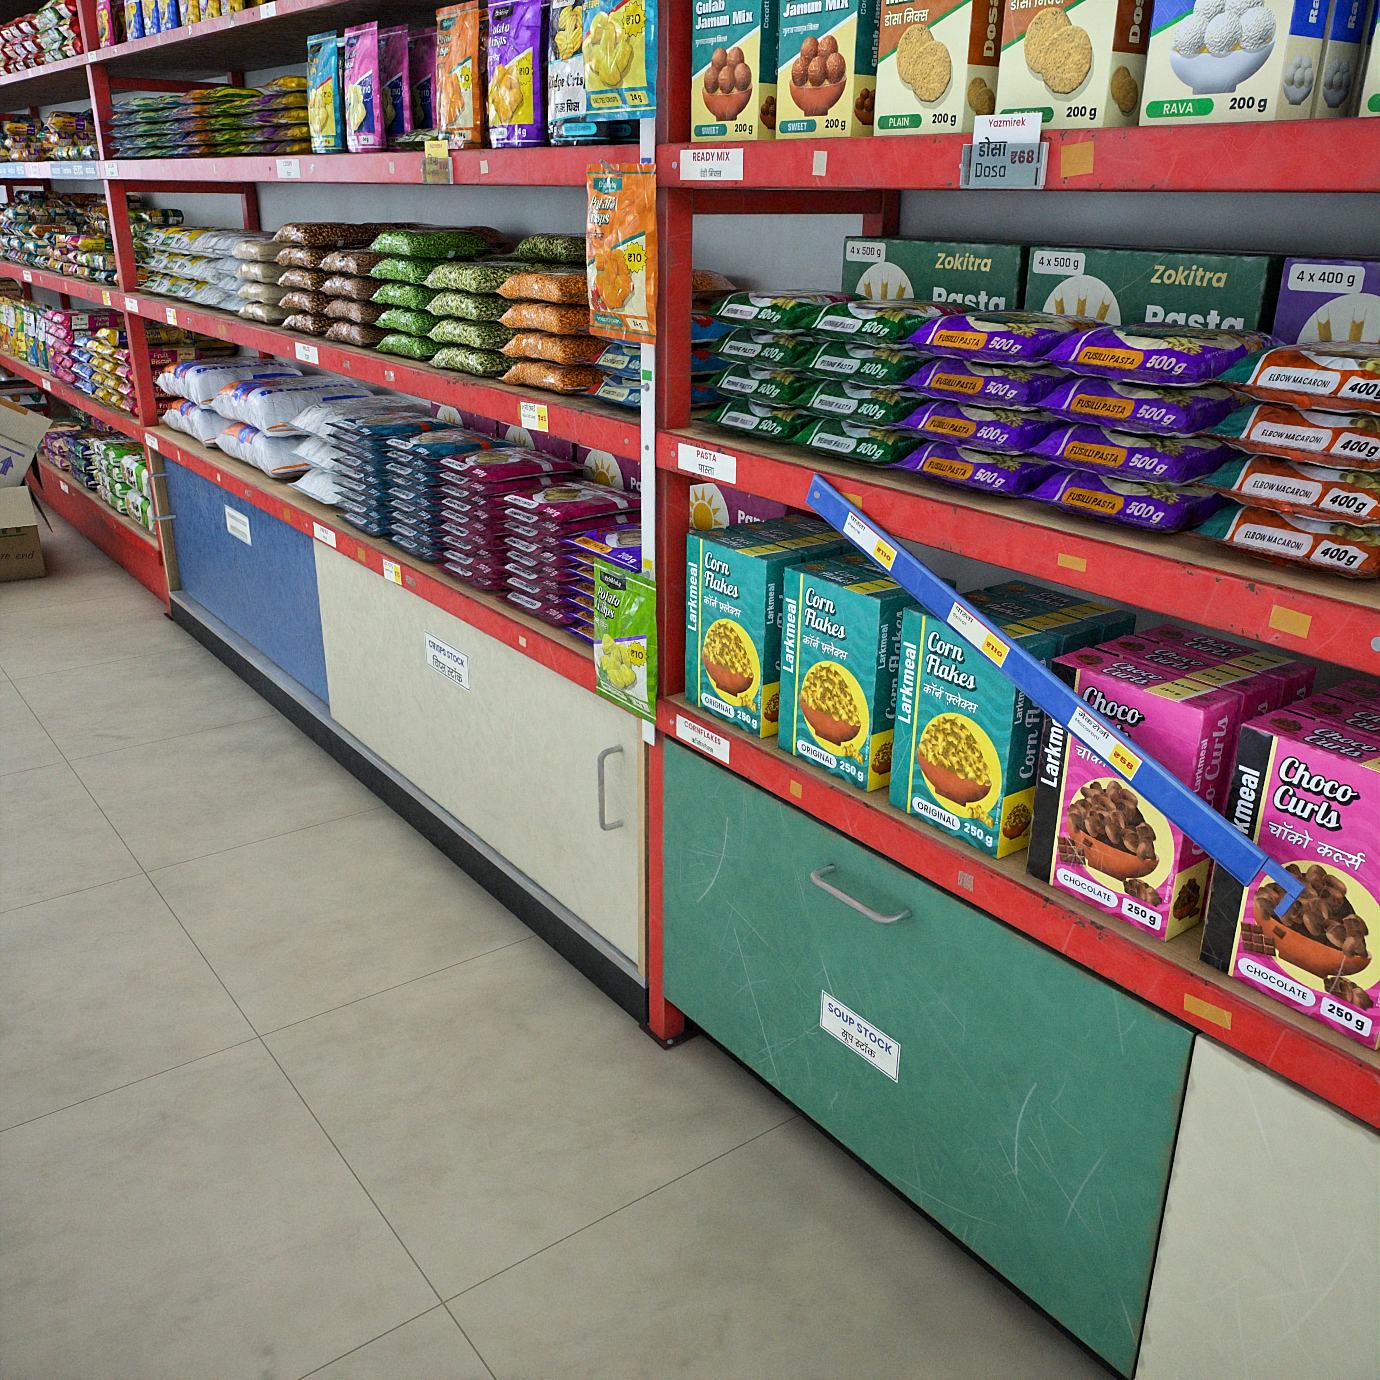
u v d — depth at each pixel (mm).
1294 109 925
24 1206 1577
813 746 1481
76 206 4350
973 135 1089
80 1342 1395
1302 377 960
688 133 1454
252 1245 1522
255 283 2672
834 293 1474
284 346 2498
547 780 2022
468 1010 1957
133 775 2721
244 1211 1572
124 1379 1352
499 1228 1549
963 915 1303
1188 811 1055
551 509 1921
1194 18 947
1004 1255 1363
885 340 1291
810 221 1819
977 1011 1317
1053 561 1118
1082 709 1120
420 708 2376
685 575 1644
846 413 1344
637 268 1430
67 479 4489
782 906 1554
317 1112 1739
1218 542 1022
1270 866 1006
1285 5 895
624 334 1499
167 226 3282
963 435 1224
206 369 3215
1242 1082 1076
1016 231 1543
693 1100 1769
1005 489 1195
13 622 3654
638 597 1592
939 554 1754
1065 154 1025
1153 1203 1182
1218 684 1118
